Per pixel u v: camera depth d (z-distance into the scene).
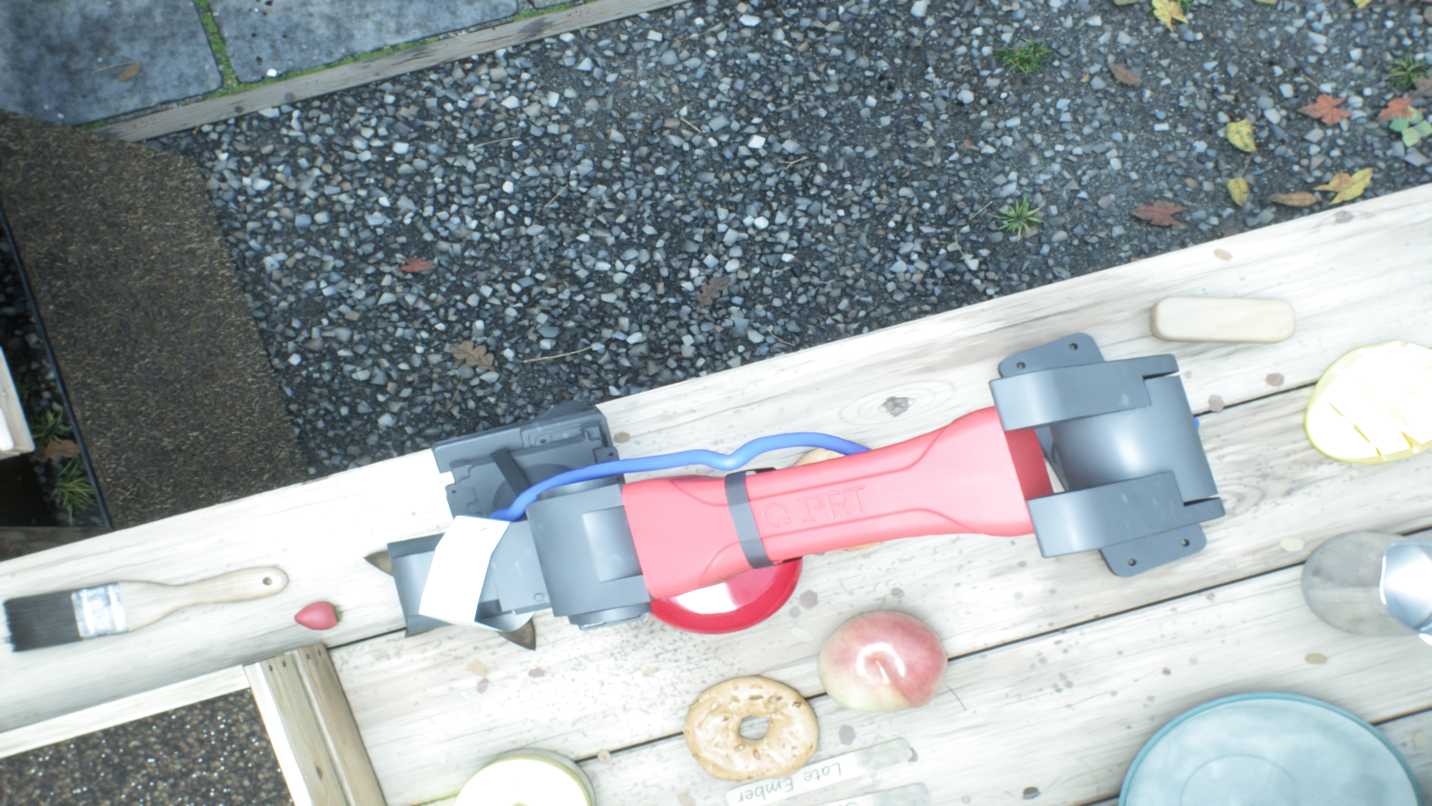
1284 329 1.027
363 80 1.968
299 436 1.915
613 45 1.984
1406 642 1.034
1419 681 1.030
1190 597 1.039
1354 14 1.994
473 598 0.721
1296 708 0.980
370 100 1.975
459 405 1.923
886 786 1.020
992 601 1.036
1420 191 1.075
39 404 1.915
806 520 0.647
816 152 1.968
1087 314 1.063
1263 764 1.016
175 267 1.806
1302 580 1.035
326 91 1.966
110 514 1.535
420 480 1.045
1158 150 1.967
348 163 1.964
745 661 1.030
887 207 1.955
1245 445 1.051
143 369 1.672
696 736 0.996
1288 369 1.058
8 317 1.935
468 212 1.951
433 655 1.030
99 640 1.030
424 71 1.978
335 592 1.035
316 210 1.950
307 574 1.037
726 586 0.973
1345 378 1.042
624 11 1.981
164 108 1.968
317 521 1.041
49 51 1.972
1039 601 1.036
